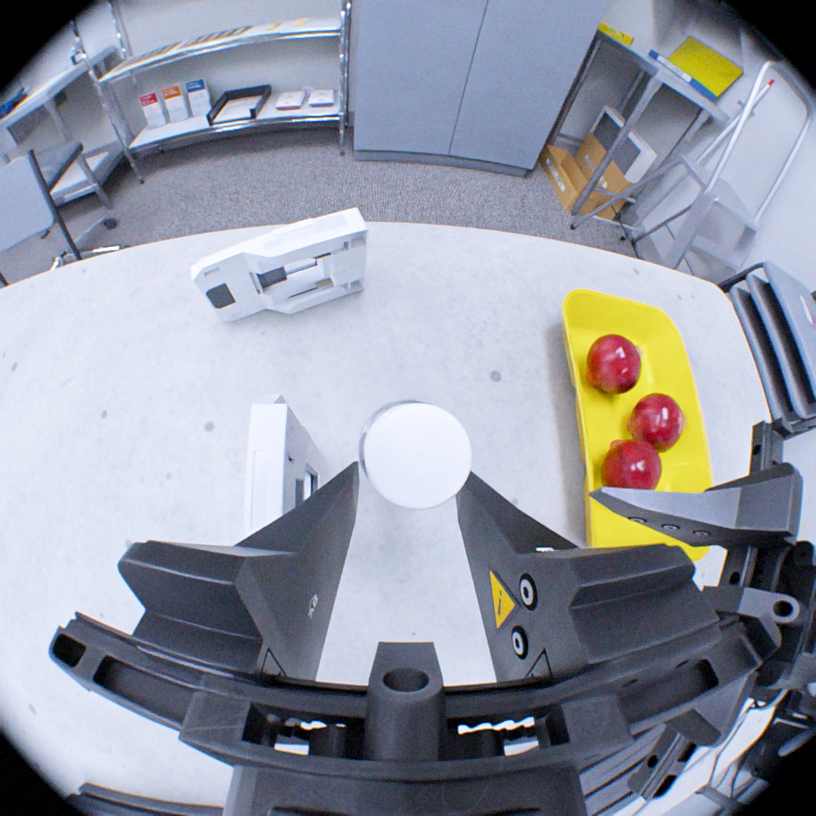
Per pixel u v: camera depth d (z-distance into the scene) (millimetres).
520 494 255
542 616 56
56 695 135
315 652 77
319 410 256
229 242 295
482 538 91
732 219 874
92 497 207
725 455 296
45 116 603
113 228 1141
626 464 221
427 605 222
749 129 609
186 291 273
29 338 235
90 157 1067
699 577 248
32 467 200
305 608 72
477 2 622
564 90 957
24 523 183
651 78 674
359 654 205
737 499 84
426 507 92
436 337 287
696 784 159
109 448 222
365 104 1069
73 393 229
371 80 958
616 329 302
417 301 296
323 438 250
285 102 1115
